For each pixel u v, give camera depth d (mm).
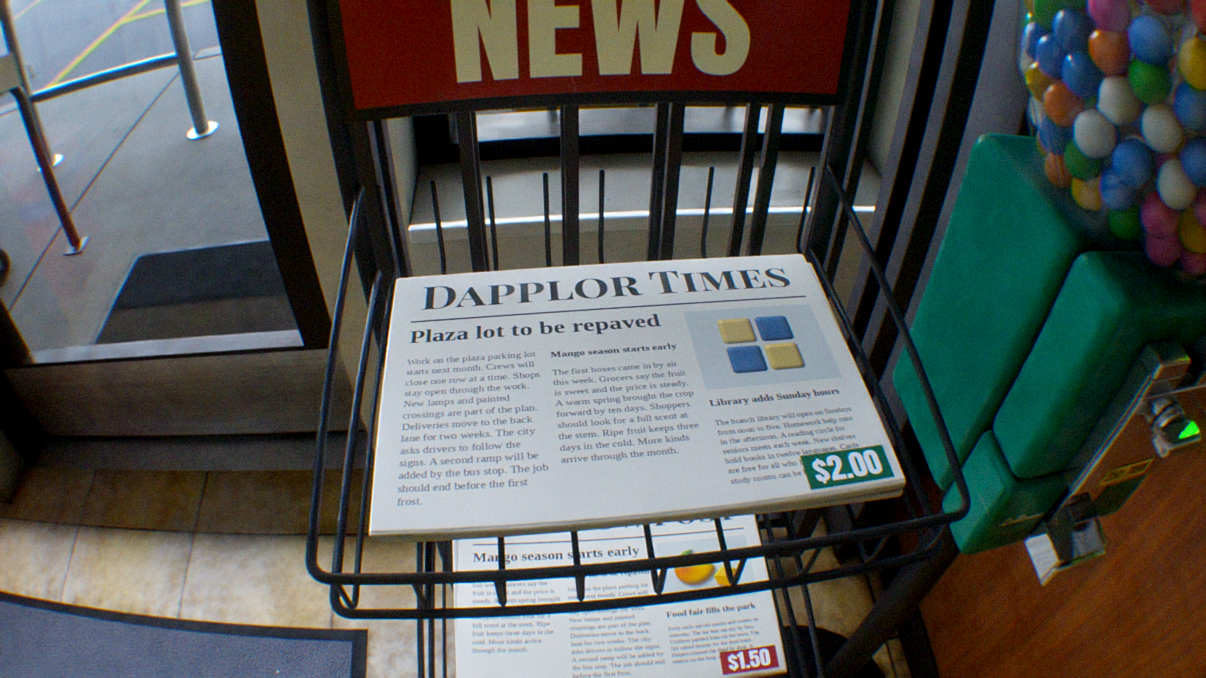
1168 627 461
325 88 415
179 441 1353
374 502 354
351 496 1285
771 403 402
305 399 1298
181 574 1135
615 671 565
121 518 1208
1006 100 629
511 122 960
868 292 838
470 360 426
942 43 612
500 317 452
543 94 437
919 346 487
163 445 1343
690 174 914
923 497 378
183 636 1040
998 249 377
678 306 459
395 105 430
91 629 1017
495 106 440
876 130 928
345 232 842
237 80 861
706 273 483
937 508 973
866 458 372
